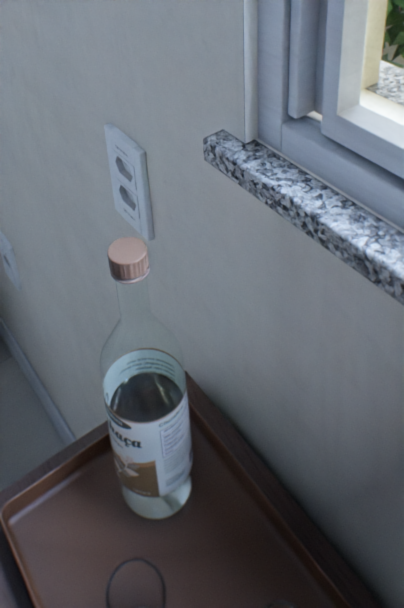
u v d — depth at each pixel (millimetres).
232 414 776
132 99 716
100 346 1142
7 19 972
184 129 642
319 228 482
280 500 684
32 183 1161
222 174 612
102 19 711
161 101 662
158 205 753
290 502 682
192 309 771
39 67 929
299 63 501
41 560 659
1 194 1385
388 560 605
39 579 647
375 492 584
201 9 550
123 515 682
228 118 571
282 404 667
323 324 559
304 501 699
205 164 632
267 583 627
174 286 792
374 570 631
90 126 844
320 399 605
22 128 1099
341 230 467
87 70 791
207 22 549
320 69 510
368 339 517
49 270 1263
